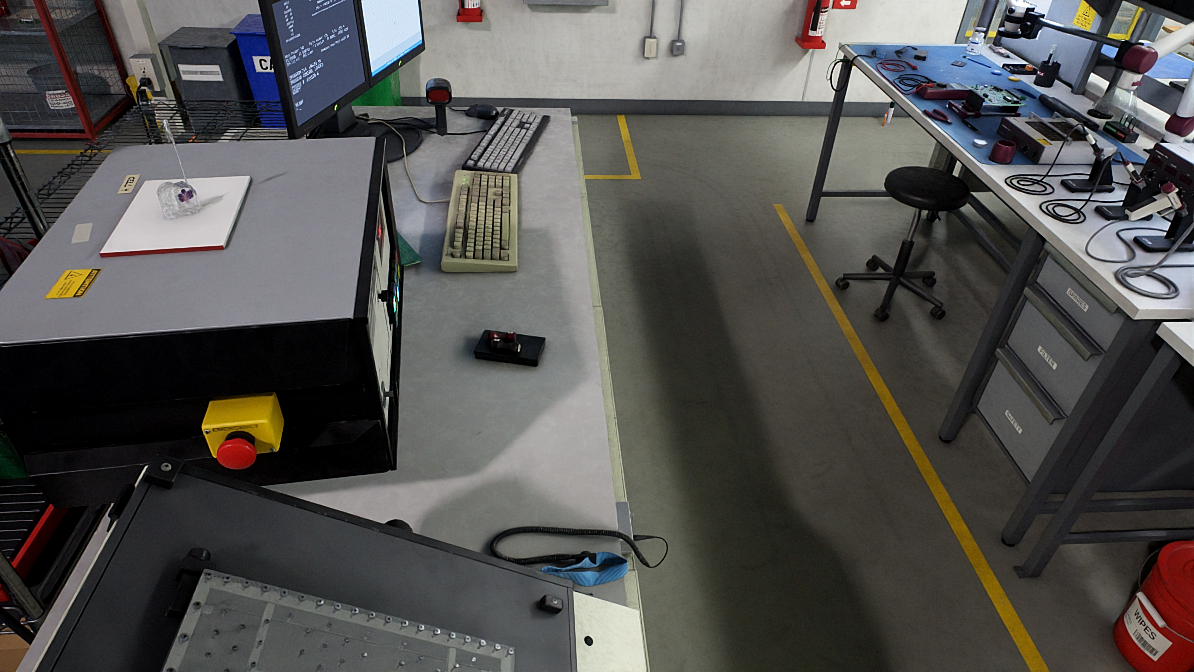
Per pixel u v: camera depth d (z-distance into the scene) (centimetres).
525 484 115.9
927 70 307.5
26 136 421.9
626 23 465.0
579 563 102.5
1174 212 211.6
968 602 210.6
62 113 434.0
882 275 329.4
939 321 320.5
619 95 492.5
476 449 121.4
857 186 424.4
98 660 50.8
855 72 494.5
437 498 113.0
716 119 498.7
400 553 70.1
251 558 61.8
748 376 286.3
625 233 371.1
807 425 265.8
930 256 364.4
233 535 62.4
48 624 94.5
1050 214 207.6
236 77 432.3
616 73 483.5
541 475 117.5
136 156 112.8
